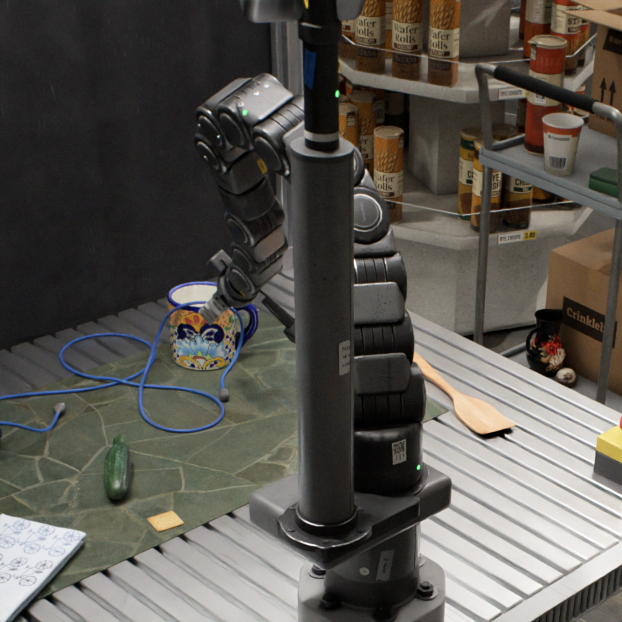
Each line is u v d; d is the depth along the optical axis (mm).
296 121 1406
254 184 1580
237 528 1719
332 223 1206
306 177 1184
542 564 1698
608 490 1845
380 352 1396
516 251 4030
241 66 2155
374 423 1426
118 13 1973
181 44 2059
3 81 1889
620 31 3241
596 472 1873
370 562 1492
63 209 2039
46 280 2057
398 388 1410
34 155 1966
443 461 1884
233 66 2147
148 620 1565
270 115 1415
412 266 4014
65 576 1619
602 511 1800
